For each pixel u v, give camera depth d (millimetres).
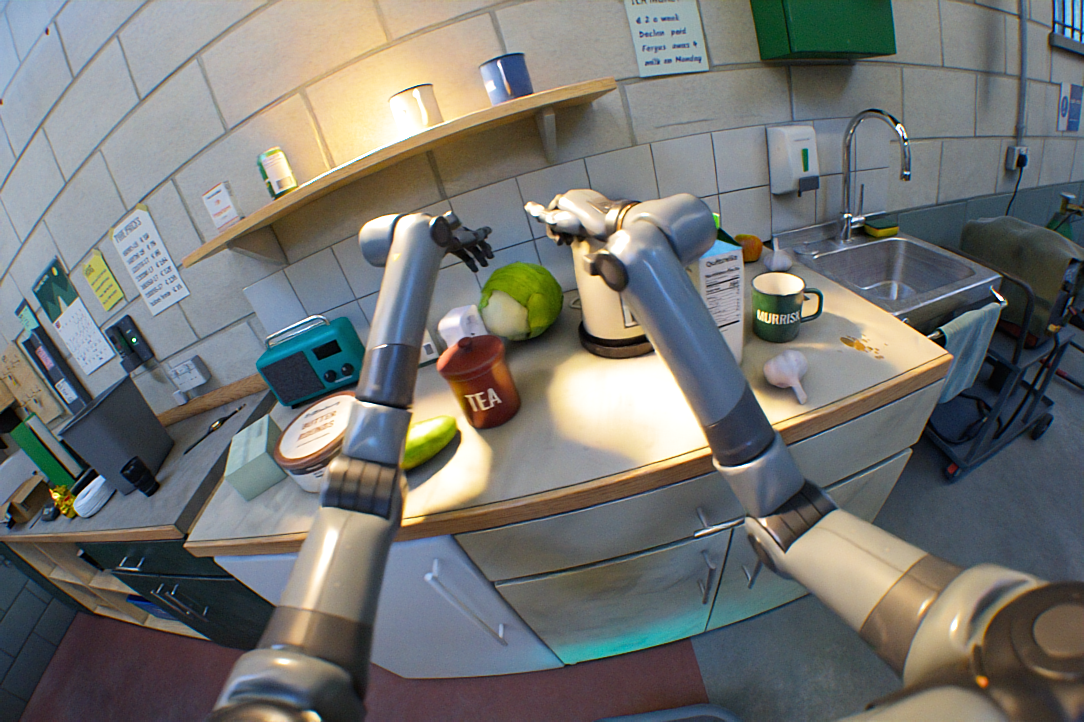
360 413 393
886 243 750
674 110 697
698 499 457
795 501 311
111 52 458
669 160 750
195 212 732
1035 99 497
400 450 405
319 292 876
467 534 466
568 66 646
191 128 620
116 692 911
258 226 668
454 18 582
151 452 792
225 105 610
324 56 593
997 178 694
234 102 611
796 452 425
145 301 835
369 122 684
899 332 441
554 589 571
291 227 789
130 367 881
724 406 324
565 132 725
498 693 904
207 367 980
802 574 256
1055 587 67
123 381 761
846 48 486
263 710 137
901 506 907
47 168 557
